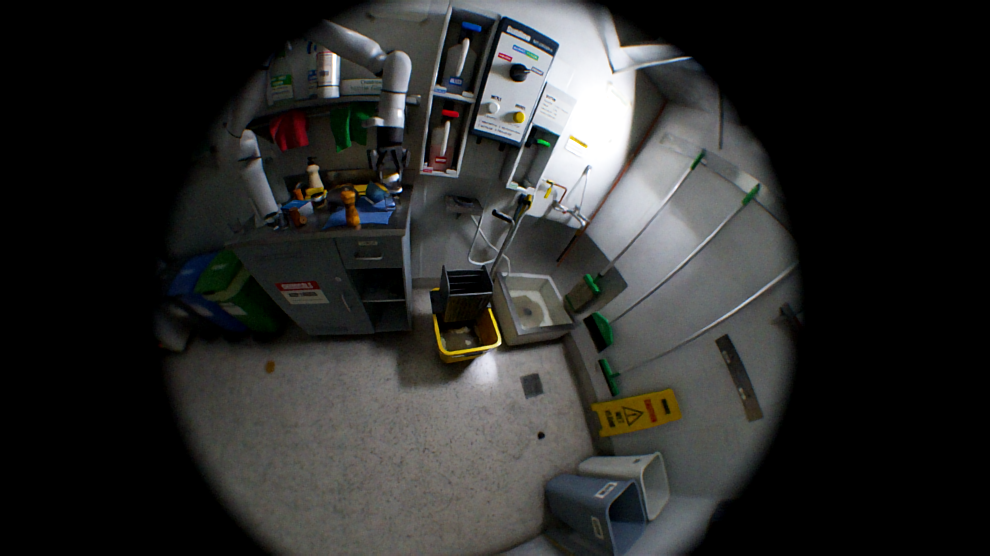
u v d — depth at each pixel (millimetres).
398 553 427
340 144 397
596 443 1062
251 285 633
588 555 337
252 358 742
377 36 194
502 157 747
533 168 784
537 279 1655
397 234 544
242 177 241
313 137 431
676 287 655
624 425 844
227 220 462
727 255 382
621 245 969
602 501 455
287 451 561
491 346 979
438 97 424
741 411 268
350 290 714
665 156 540
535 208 1057
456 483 773
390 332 1227
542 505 749
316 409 778
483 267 1005
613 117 541
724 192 324
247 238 339
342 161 577
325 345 1019
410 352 1187
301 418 709
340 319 873
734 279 363
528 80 363
